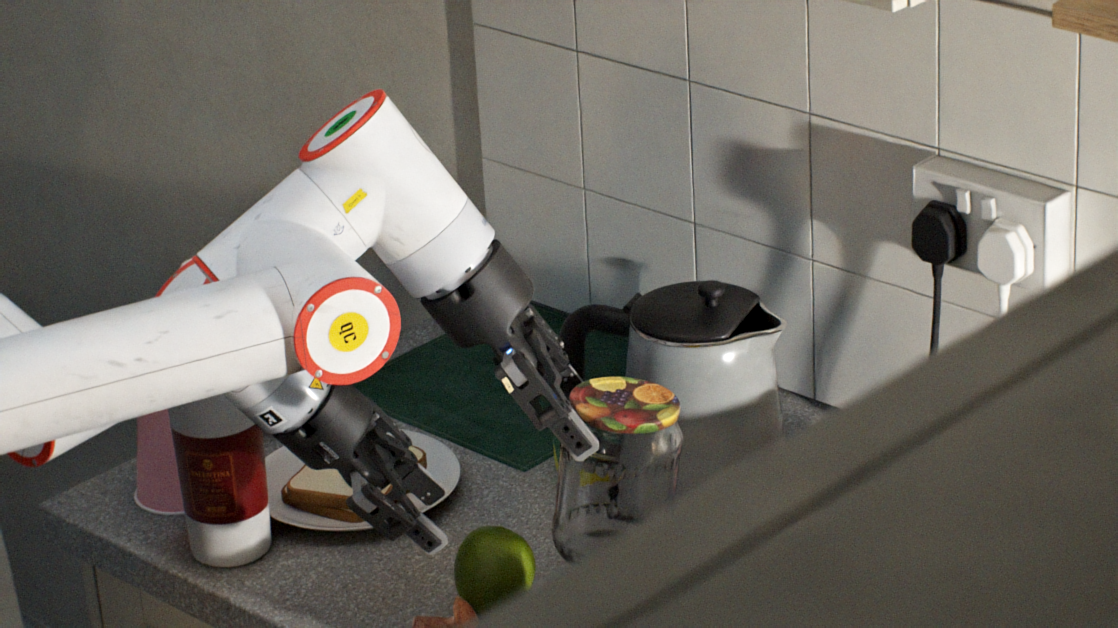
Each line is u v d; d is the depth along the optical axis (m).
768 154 2.665
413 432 2.677
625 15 2.735
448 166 3.016
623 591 0.400
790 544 0.406
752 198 2.700
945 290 2.567
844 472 0.429
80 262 3.599
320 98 3.131
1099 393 0.444
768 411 2.428
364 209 2.029
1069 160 2.415
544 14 2.816
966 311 2.558
